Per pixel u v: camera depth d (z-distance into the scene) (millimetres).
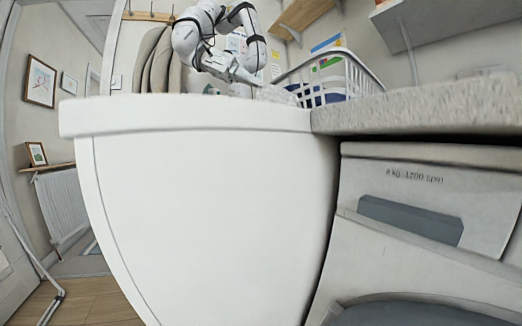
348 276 191
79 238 811
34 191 459
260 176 163
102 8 610
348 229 201
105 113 85
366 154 170
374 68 483
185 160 123
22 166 382
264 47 381
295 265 221
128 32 495
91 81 1523
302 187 199
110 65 484
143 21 518
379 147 152
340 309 182
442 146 85
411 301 90
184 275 130
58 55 552
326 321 191
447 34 185
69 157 848
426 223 86
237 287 167
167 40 453
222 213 146
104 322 312
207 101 126
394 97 91
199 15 256
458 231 59
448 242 65
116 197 96
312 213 219
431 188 95
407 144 119
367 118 119
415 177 111
